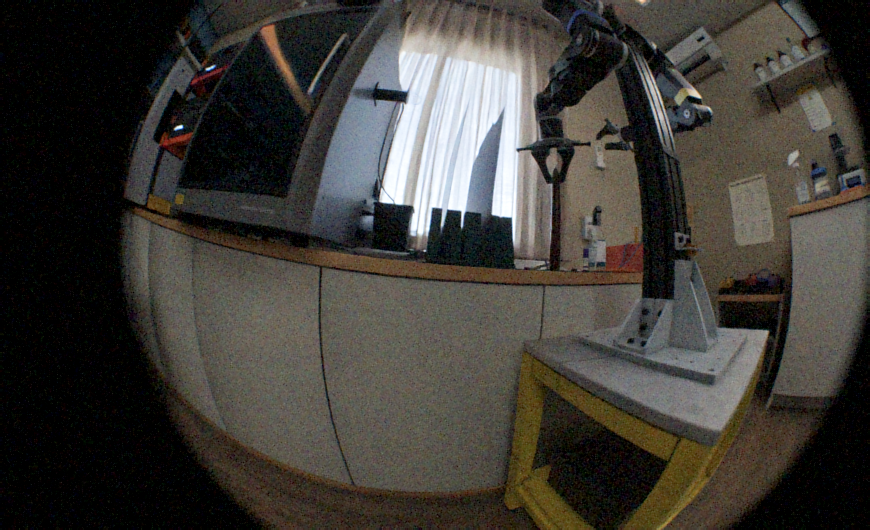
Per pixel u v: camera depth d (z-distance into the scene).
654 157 0.313
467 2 1.085
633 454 0.229
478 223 0.489
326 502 0.140
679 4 0.728
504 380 0.385
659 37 1.118
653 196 0.314
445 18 1.016
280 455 0.177
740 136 0.869
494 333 0.393
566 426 0.408
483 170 0.597
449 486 0.300
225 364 0.187
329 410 0.270
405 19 1.025
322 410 0.264
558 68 0.355
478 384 0.369
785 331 0.467
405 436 0.306
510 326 0.404
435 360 0.354
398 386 0.325
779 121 0.533
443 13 1.004
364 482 0.241
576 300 0.454
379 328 0.334
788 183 0.552
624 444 0.265
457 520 0.213
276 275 0.282
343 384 0.292
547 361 0.282
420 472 0.292
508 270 0.413
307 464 0.202
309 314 0.295
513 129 0.991
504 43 1.089
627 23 0.332
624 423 0.146
